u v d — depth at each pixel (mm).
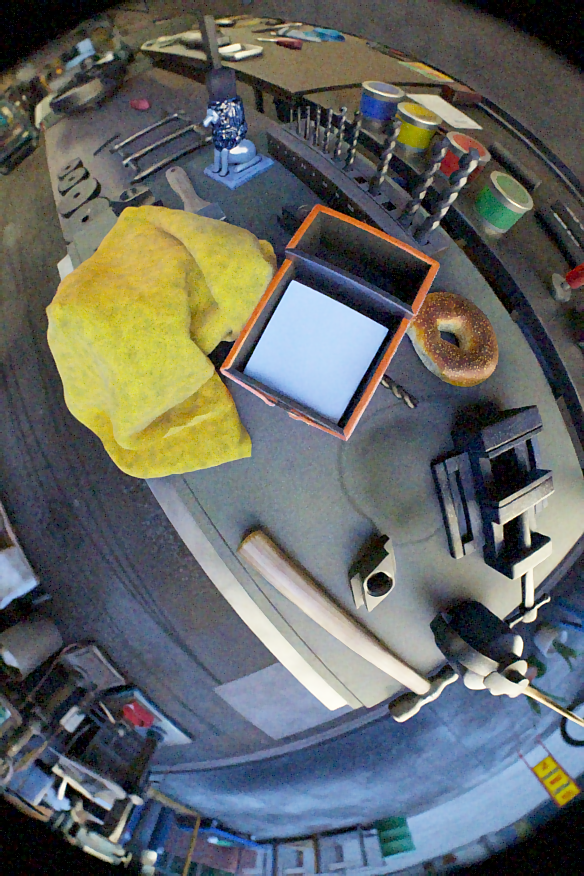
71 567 1075
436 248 219
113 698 996
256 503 250
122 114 329
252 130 321
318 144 225
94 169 320
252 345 228
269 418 253
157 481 259
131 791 488
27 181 1177
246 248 174
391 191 222
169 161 308
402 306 184
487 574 248
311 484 251
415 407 248
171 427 220
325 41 293
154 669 1057
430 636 245
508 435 201
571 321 257
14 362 1112
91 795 413
